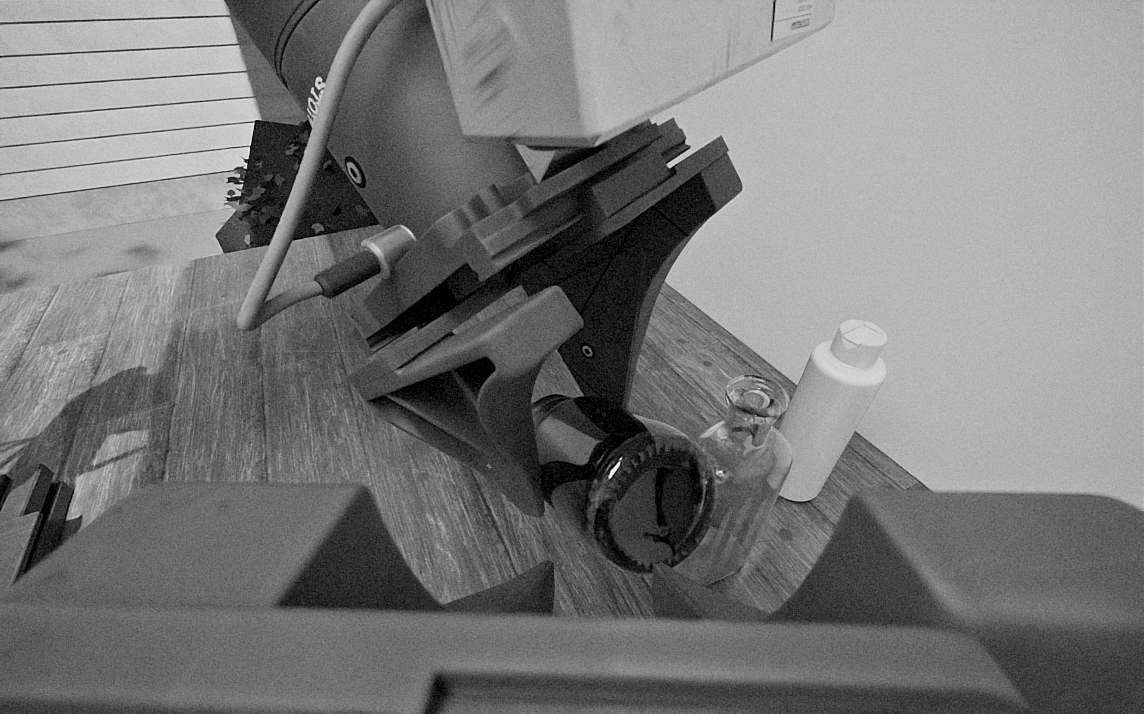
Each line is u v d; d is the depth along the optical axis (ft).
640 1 0.180
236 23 7.567
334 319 2.053
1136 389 0.958
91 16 6.863
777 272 1.675
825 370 1.098
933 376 1.305
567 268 0.608
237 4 0.382
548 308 0.306
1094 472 1.057
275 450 1.511
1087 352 1.007
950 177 1.132
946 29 1.056
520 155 0.400
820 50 1.314
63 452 1.501
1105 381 0.995
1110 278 0.944
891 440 1.476
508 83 0.192
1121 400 0.982
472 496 1.386
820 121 1.374
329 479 1.429
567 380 1.766
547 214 0.343
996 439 1.212
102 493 1.388
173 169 8.266
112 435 1.554
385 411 0.542
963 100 1.066
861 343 1.041
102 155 7.766
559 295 0.313
